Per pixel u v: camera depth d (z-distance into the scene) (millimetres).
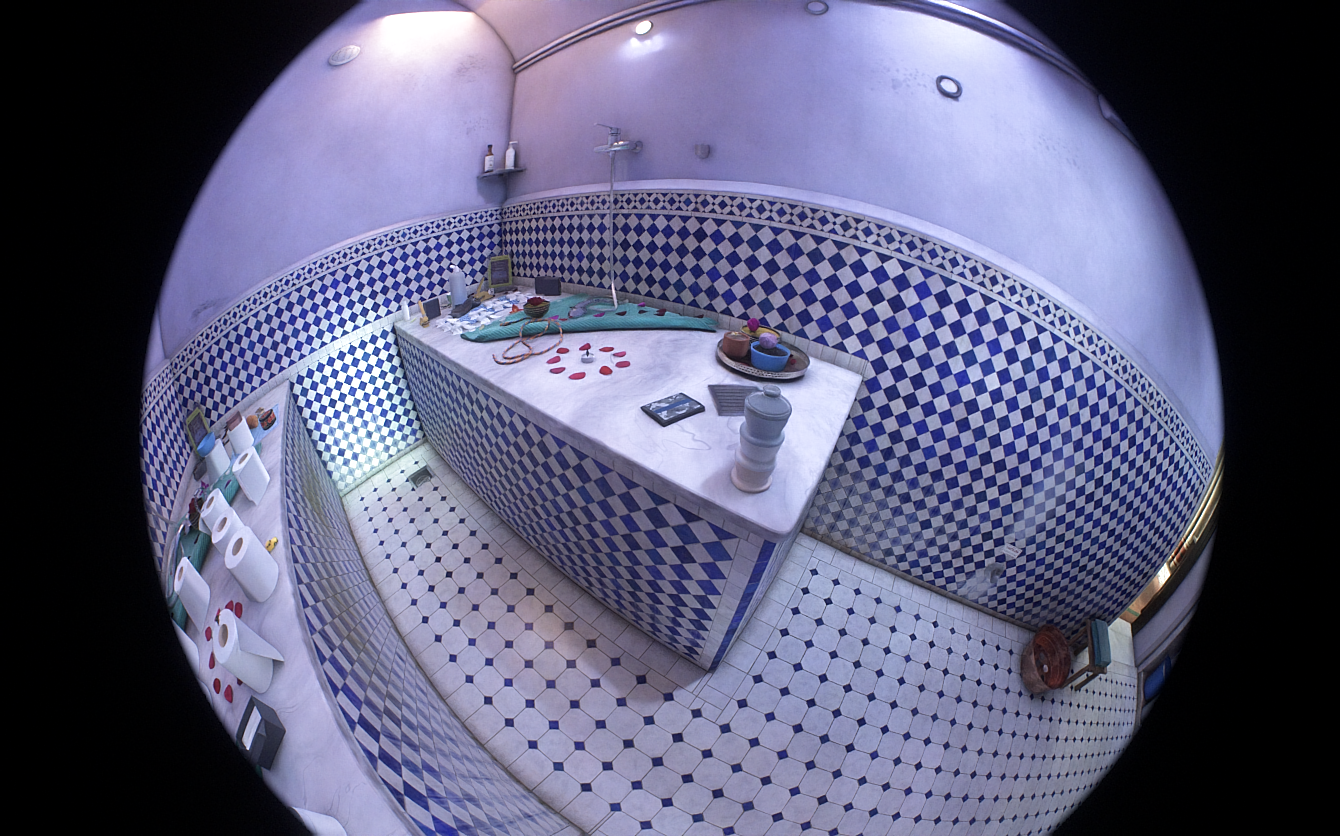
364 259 1076
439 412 1380
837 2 361
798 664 1031
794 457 700
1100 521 593
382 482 1521
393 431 1613
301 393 998
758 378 975
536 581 1242
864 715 834
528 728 768
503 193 1608
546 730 776
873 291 930
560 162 1338
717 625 809
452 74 808
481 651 957
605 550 939
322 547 626
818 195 895
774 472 659
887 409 1074
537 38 853
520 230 1642
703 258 1199
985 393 832
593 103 1071
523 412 844
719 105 868
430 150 1060
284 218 536
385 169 910
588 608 1181
